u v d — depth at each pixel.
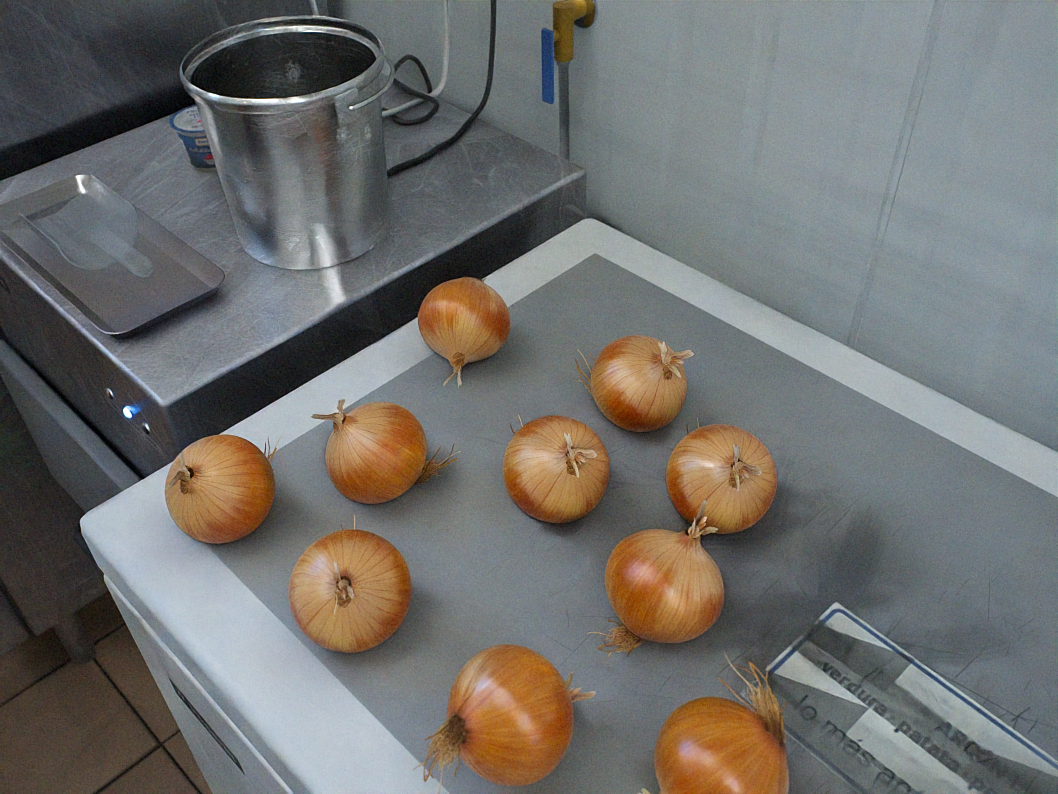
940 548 0.753
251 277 0.993
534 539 0.767
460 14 1.257
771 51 0.960
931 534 0.764
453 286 0.871
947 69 0.845
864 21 0.877
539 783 0.624
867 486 0.801
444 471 0.821
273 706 0.666
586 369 0.912
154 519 0.789
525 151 1.169
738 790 0.546
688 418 0.862
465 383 0.901
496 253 1.091
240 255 1.022
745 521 0.734
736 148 1.049
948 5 0.817
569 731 0.592
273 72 1.023
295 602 0.664
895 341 1.027
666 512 0.784
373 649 0.697
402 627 0.710
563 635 0.703
